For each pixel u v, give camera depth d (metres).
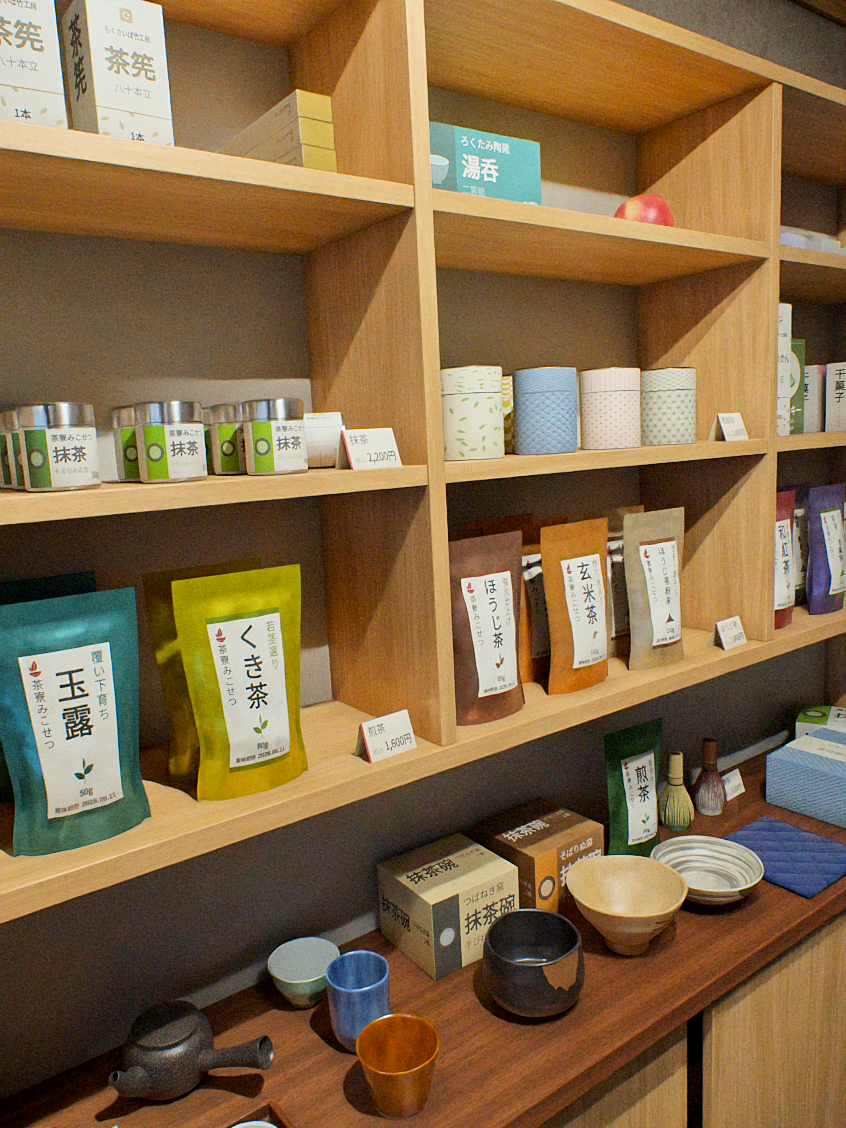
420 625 0.865
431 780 1.151
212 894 0.972
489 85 1.054
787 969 1.118
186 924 0.956
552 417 0.951
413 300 0.803
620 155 1.254
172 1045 0.834
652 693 1.051
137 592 0.888
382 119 0.806
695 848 1.212
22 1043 0.861
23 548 0.818
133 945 0.922
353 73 0.834
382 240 0.831
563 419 0.954
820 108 1.191
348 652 0.995
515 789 1.248
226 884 0.982
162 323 0.877
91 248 0.829
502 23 0.895
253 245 0.901
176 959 0.953
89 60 0.654
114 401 0.856
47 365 0.815
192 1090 0.854
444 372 0.884
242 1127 0.769
